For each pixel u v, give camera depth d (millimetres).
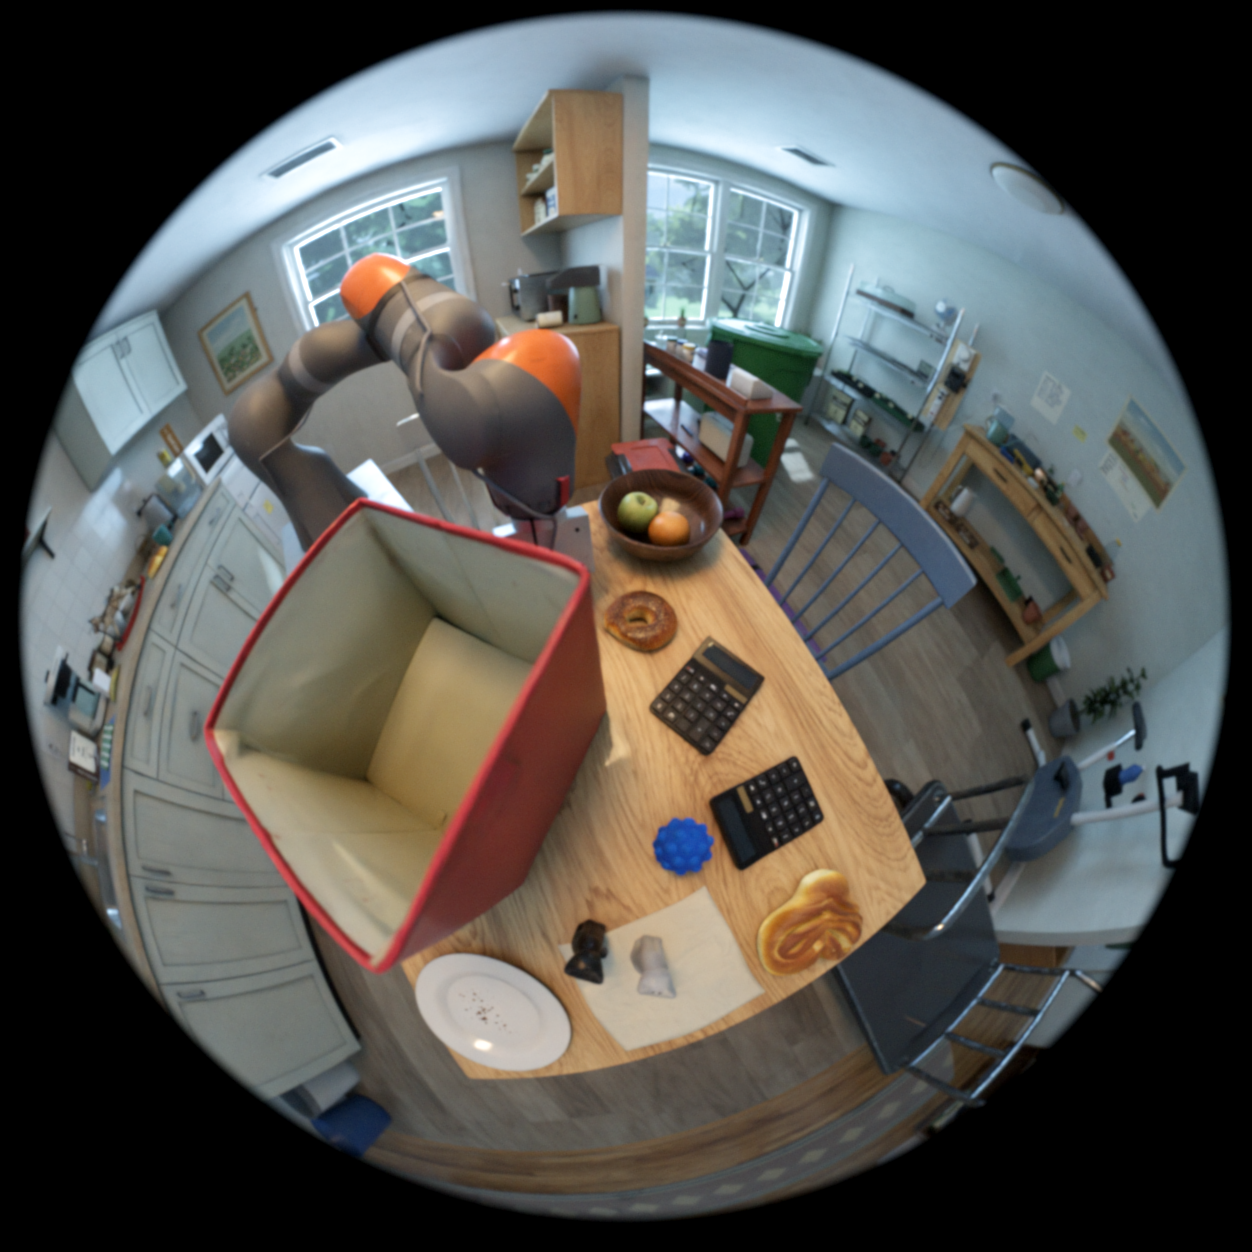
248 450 342
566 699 234
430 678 400
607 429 1561
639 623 511
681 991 241
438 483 1907
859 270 1310
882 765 1035
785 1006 564
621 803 379
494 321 1517
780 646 491
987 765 948
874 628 1364
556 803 337
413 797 352
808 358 1266
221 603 777
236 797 109
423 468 731
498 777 155
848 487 598
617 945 280
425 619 412
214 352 532
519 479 318
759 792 373
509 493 330
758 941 265
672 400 1620
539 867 333
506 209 893
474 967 239
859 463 544
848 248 1230
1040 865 443
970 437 1081
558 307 1114
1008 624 1375
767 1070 378
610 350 1204
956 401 1113
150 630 357
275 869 584
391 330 259
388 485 740
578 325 1139
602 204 616
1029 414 805
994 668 1218
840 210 983
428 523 232
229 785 111
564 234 1104
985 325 750
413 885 188
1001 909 462
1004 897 503
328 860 139
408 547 290
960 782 937
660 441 1222
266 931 353
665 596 537
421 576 331
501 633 365
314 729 261
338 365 343
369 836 214
